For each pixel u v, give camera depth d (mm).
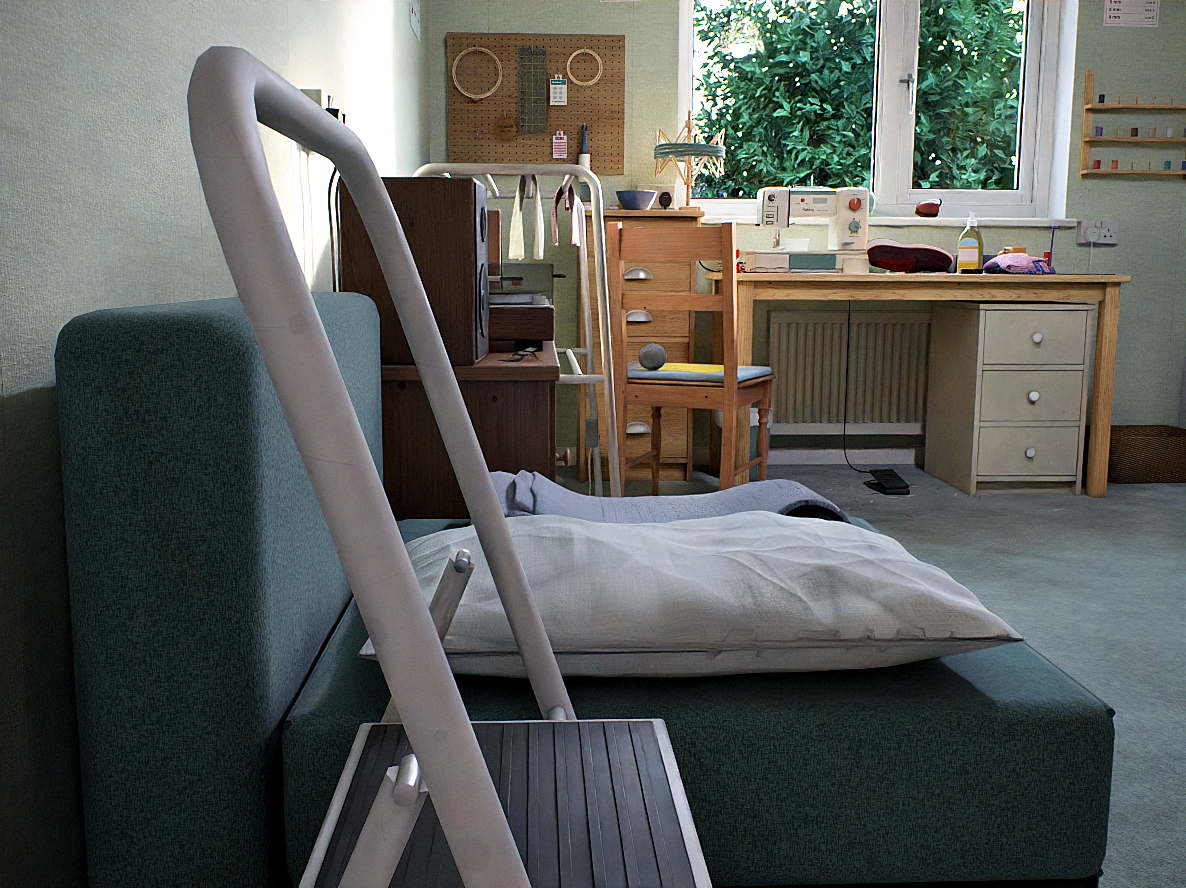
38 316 904
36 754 898
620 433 3384
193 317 793
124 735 819
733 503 1347
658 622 865
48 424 922
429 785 404
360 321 1281
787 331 4366
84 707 819
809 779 849
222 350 786
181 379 784
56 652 936
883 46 4480
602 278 2631
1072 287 3805
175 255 1249
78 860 980
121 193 1086
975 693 881
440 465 1603
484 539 776
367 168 702
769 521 1031
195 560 803
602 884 551
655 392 3344
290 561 909
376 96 2848
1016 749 854
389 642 391
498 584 783
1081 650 2326
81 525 798
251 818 838
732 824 851
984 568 2965
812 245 4424
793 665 882
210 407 788
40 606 906
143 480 793
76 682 823
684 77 4454
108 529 796
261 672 832
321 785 831
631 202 4049
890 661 886
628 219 4002
